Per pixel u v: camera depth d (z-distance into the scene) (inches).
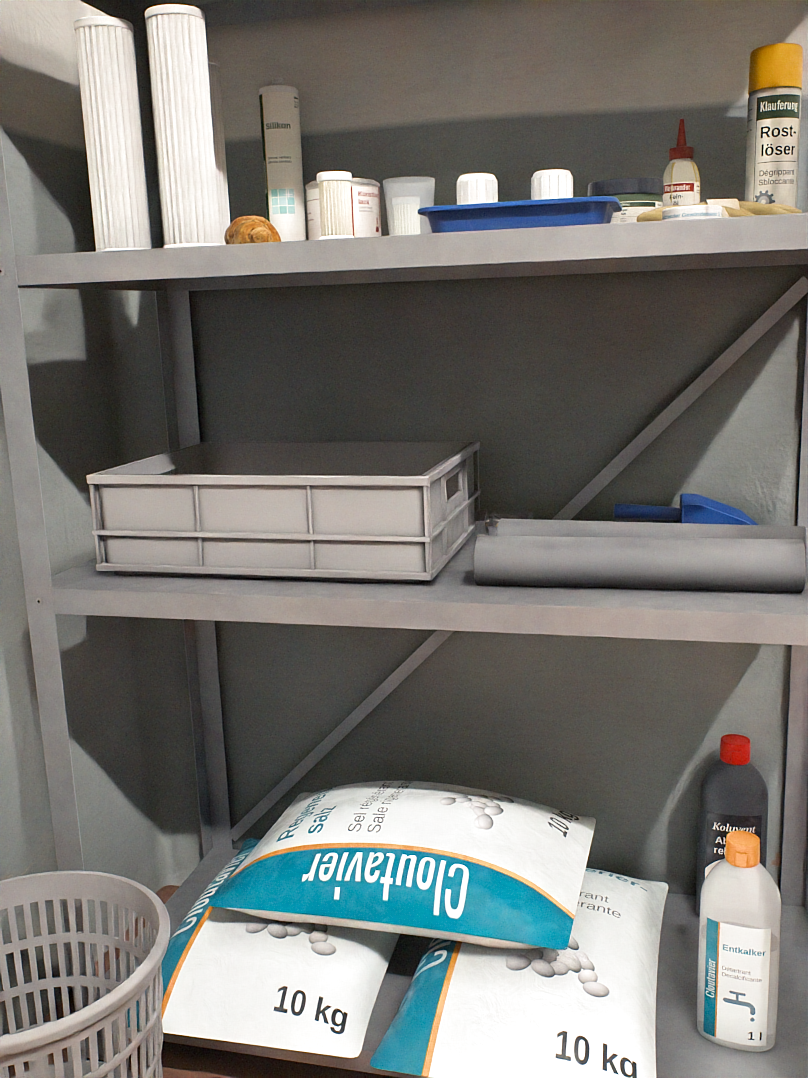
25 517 44.51
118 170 43.68
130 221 44.26
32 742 52.68
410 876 47.15
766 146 44.48
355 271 54.47
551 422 54.35
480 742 59.28
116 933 60.73
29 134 51.59
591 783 58.19
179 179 42.57
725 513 49.09
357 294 55.44
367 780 61.60
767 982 44.35
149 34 42.00
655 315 51.91
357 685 60.41
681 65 49.21
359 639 59.73
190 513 45.07
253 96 54.45
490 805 51.83
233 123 55.04
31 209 51.87
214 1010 46.50
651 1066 42.81
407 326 55.15
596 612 39.33
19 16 50.53
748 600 39.49
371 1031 47.45
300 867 48.97
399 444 53.70
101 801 59.26
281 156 51.01
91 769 58.15
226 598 43.06
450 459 46.67
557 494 55.13
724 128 49.33
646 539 41.27
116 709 60.66
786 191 44.76
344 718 61.09
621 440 53.66
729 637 38.30
